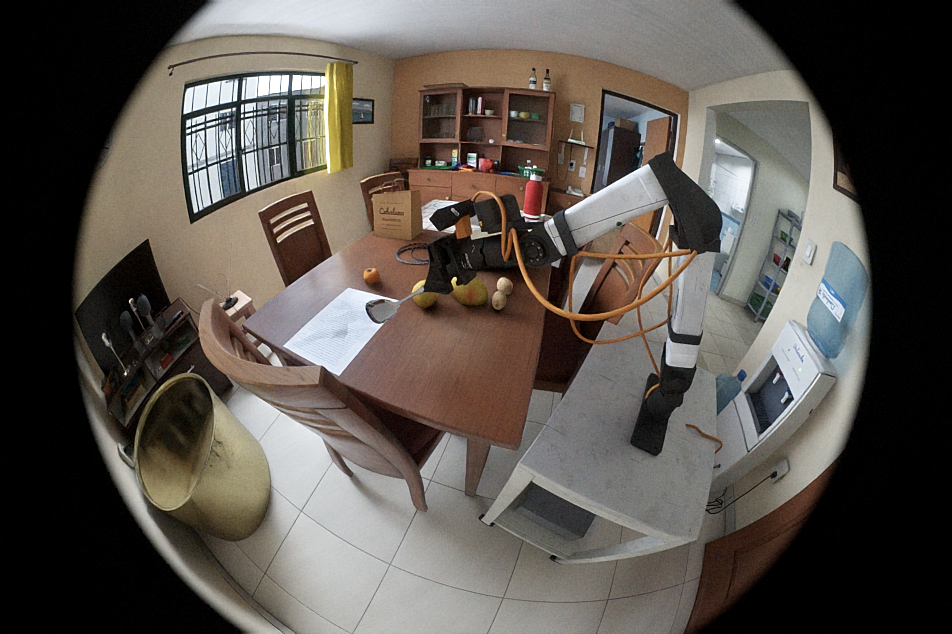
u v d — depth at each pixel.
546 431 0.391
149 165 0.369
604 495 0.284
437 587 0.526
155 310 0.597
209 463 0.411
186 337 0.802
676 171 0.205
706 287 0.252
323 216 2.196
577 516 0.571
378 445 0.419
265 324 0.604
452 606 0.451
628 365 0.513
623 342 0.577
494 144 2.325
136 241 0.448
